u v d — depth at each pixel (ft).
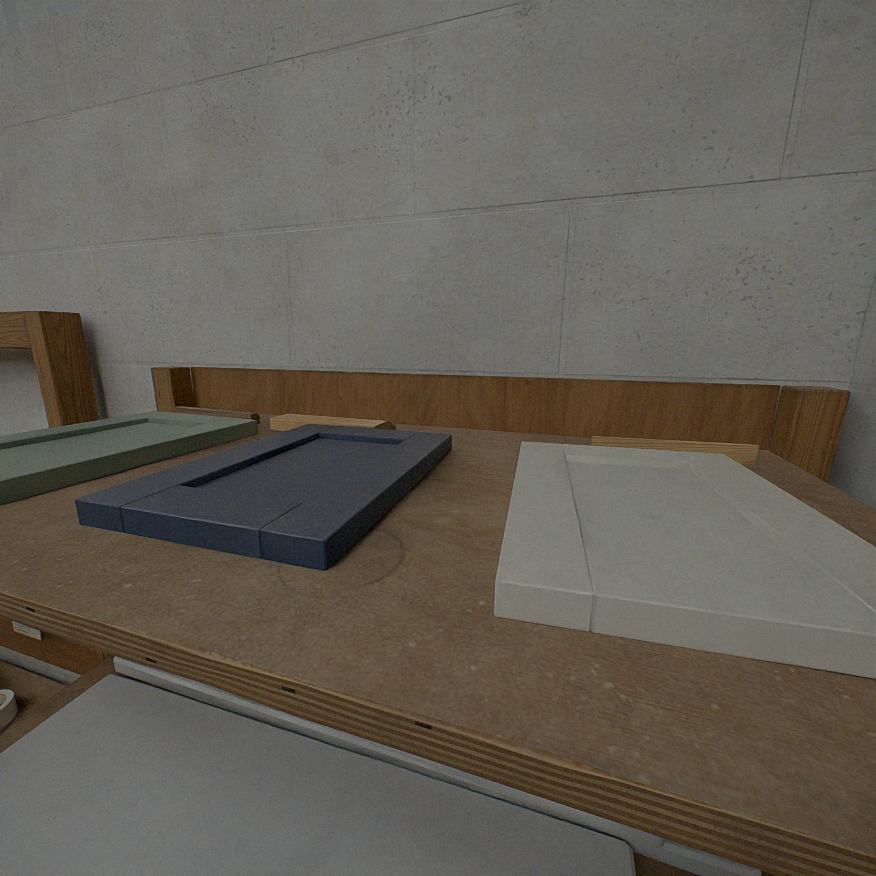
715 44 1.482
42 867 1.225
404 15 1.775
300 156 2.055
